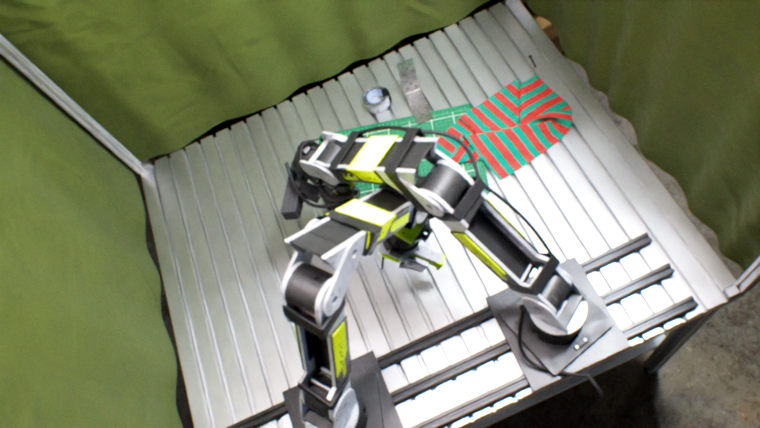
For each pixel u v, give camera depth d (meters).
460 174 0.808
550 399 1.674
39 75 1.106
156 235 1.330
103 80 1.196
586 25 1.197
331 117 1.384
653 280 1.045
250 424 1.072
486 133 1.261
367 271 1.186
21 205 0.912
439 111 1.326
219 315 1.208
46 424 0.764
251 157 1.377
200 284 1.264
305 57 1.364
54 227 0.974
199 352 1.179
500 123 1.281
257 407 1.105
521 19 1.404
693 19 0.848
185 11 1.145
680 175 1.118
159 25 1.160
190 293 1.245
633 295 1.061
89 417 0.859
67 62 1.138
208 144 1.421
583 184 1.179
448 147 1.276
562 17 1.274
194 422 1.116
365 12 1.319
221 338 1.184
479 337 1.082
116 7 1.094
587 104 1.261
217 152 1.406
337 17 1.314
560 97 1.280
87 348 0.920
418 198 0.815
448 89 1.353
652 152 1.147
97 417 0.877
